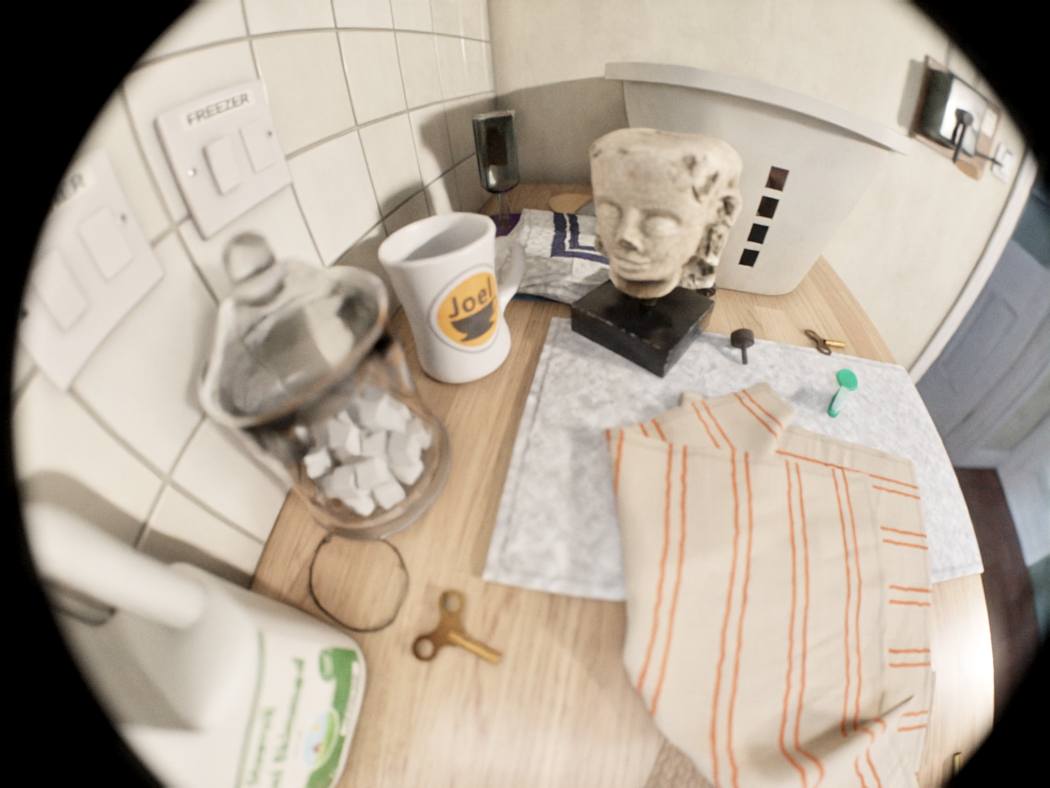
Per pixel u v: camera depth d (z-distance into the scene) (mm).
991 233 398
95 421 81
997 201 332
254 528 198
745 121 216
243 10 76
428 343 274
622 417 271
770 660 153
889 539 186
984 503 940
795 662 149
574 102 525
